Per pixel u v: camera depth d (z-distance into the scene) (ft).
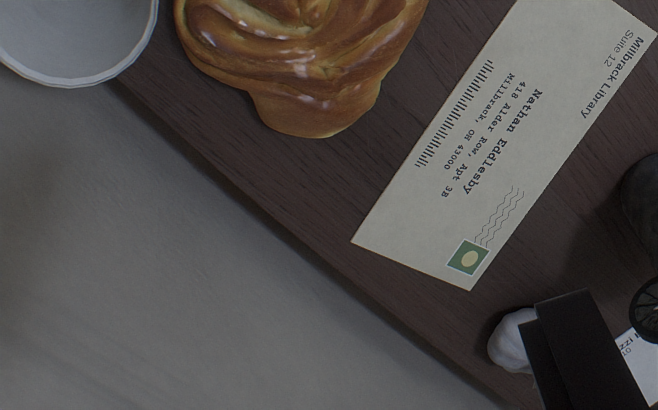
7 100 1.283
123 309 1.207
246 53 1.412
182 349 1.282
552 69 1.830
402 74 1.695
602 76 1.890
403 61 1.685
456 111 1.773
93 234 1.274
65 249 1.169
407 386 2.049
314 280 2.032
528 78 1.814
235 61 1.410
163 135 1.815
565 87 1.861
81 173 1.367
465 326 2.020
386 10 1.468
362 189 1.758
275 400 1.434
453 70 1.740
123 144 1.599
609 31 1.851
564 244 2.045
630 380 0.194
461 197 1.862
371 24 1.461
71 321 1.062
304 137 1.577
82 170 1.378
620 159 2.012
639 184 1.952
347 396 1.710
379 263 1.848
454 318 1.997
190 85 1.515
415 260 1.877
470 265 1.945
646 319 1.727
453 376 2.413
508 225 1.945
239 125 1.588
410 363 2.190
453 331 2.011
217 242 1.694
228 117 1.572
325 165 1.700
